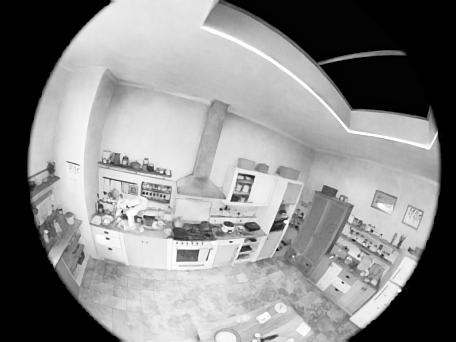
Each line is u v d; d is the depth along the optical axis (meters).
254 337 0.677
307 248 2.759
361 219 2.068
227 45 0.698
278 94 1.285
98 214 1.544
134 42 0.612
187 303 1.455
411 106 0.496
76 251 0.932
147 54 0.831
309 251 2.690
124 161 1.735
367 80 0.732
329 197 2.607
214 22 0.551
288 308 1.094
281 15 0.532
